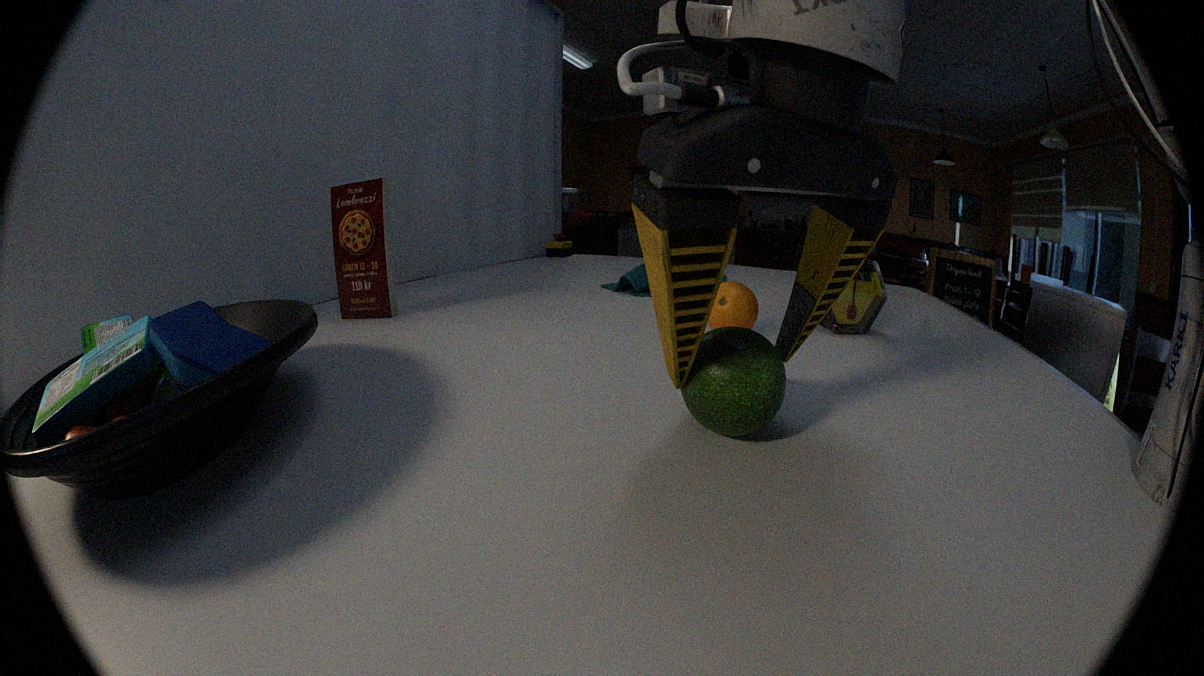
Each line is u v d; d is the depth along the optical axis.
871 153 0.128
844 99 0.102
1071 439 0.124
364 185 0.453
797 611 0.100
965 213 3.606
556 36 1.179
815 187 0.132
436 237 0.913
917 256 3.771
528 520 0.159
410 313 0.538
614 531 0.153
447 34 0.762
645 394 0.289
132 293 0.262
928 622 0.072
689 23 0.134
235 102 0.367
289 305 0.290
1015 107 1.767
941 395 0.248
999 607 0.057
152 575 0.054
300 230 0.571
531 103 1.152
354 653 0.076
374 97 0.640
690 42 0.143
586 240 1.966
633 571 0.130
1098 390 0.438
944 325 0.480
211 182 0.376
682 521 0.158
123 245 0.233
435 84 0.788
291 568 0.102
